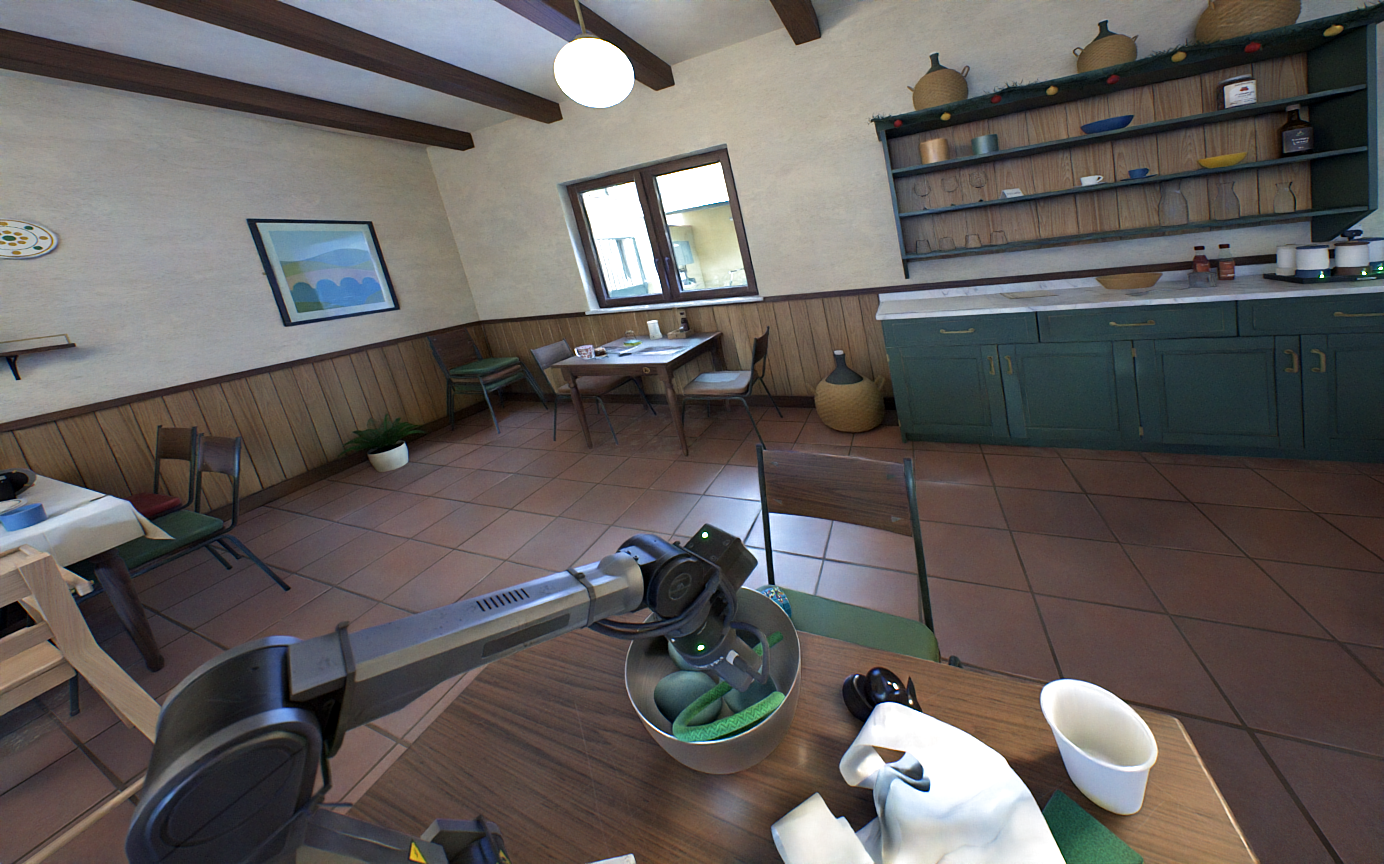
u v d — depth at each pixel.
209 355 2.488
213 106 2.590
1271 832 0.764
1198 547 1.394
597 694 0.564
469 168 3.695
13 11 1.652
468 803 0.463
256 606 1.700
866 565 1.503
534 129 3.357
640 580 0.381
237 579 1.891
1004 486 1.842
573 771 0.480
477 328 4.023
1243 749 0.881
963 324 2.071
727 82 2.729
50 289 2.061
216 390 2.493
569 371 2.684
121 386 2.201
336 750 0.240
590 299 3.563
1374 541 1.332
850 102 2.494
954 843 0.381
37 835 1.009
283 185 2.903
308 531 2.218
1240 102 1.793
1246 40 1.668
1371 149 1.630
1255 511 1.517
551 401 3.918
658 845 0.410
